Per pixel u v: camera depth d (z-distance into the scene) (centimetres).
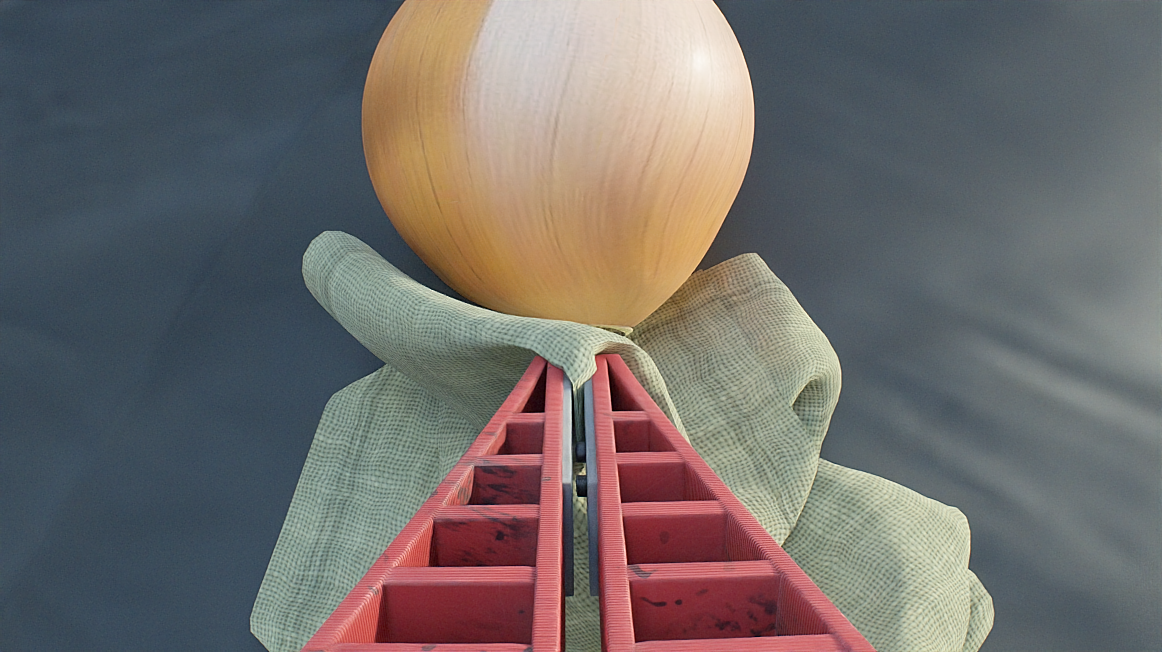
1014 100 25.5
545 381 14.0
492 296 19.2
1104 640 18.7
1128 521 19.8
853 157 24.8
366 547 20.4
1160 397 21.1
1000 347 22.0
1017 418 21.1
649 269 18.7
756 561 9.0
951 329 22.3
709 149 17.9
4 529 21.0
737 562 9.0
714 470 19.5
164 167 25.9
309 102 26.7
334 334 23.1
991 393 21.5
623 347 14.3
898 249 23.4
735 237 23.8
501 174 17.1
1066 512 20.0
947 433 21.1
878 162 24.7
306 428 21.9
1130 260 22.9
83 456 21.9
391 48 18.3
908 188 24.2
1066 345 21.9
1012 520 20.0
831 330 22.4
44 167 26.2
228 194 25.3
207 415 22.2
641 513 9.9
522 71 16.7
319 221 24.7
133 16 29.0
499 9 17.0
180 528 20.9
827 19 27.2
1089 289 22.6
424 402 21.9
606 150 16.9
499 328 14.6
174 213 25.1
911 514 18.6
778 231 23.8
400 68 17.8
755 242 23.7
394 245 24.2
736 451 19.6
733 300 22.2
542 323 14.4
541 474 10.7
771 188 24.4
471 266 18.7
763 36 27.0
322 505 20.9
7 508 21.3
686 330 21.9
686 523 9.9
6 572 20.5
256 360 22.8
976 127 25.1
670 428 11.8
